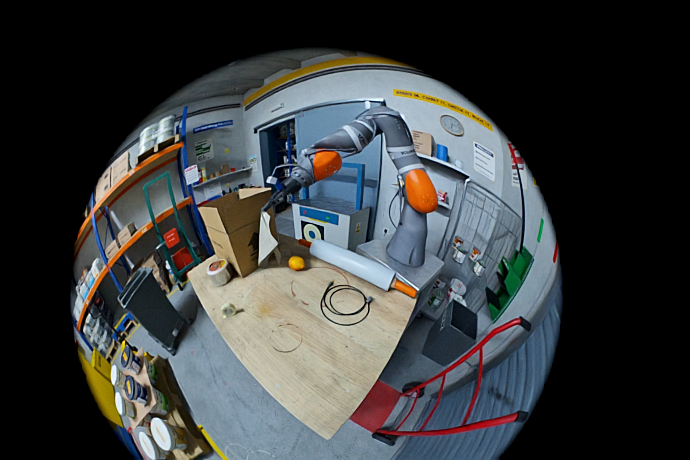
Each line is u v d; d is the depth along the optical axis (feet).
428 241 5.506
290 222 11.015
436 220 4.722
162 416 1.990
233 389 3.611
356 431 2.854
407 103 1.738
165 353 4.040
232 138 6.740
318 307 1.950
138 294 2.542
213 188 8.493
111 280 3.788
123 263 4.447
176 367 3.759
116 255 2.769
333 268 2.455
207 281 2.371
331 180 6.549
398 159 1.483
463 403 1.591
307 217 6.404
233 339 1.647
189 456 1.381
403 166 1.512
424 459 1.203
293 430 2.935
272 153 10.209
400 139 1.191
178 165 4.874
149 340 4.278
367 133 1.235
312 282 2.252
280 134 8.758
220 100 2.868
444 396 2.456
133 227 3.776
